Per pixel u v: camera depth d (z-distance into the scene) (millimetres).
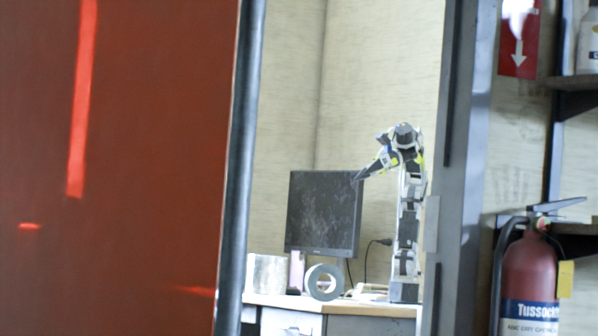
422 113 6828
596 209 3808
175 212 1786
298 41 7472
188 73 1789
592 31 3569
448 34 3719
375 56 7162
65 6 2092
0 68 2267
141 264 1845
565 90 3700
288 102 7449
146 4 1892
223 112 1714
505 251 3682
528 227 3593
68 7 2084
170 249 1789
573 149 3776
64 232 2034
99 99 1980
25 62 2191
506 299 3555
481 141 3640
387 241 6912
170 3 1840
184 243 1762
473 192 3631
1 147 2238
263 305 6198
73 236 2010
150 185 1843
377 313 5851
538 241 3577
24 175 2160
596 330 3810
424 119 6812
